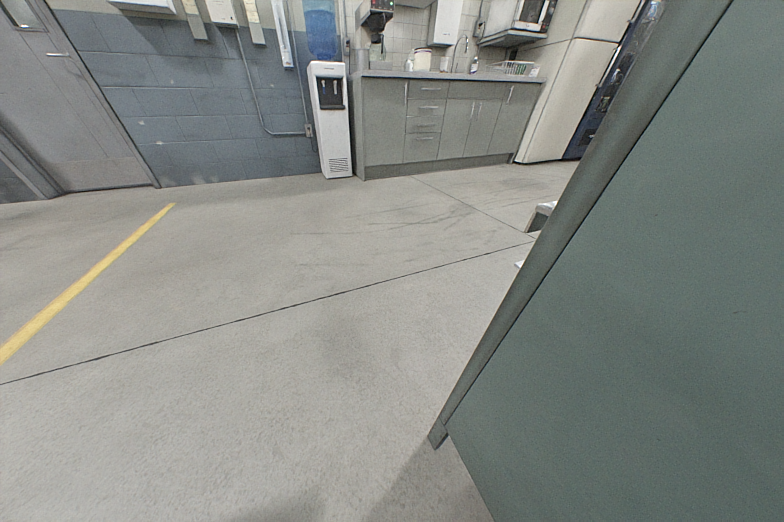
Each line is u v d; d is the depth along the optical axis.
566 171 2.498
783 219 0.076
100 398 0.567
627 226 0.113
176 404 0.554
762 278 0.082
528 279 0.172
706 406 0.101
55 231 1.369
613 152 0.112
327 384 0.590
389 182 2.201
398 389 0.578
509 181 2.186
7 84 1.568
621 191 0.112
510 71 2.463
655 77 0.095
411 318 0.773
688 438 0.109
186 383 0.596
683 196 0.094
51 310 0.821
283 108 2.096
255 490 0.427
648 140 0.100
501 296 0.858
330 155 2.163
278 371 0.621
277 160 2.332
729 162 0.083
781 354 0.081
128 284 0.941
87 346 0.694
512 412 0.221
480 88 2.115
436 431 0.433
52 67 1.594
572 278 0.142
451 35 2.140
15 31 1.464
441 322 0.757
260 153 2.240
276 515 0.400
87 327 0.755
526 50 2.433
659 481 0.123
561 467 0.181
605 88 2.422
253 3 1.649
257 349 0.679
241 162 2.225
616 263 0.120
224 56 1.767
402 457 0.465
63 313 0.809
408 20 2.049
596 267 0.129
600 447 0.149
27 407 0.552
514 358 0.203
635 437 0.129
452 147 2.378
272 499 0.417
